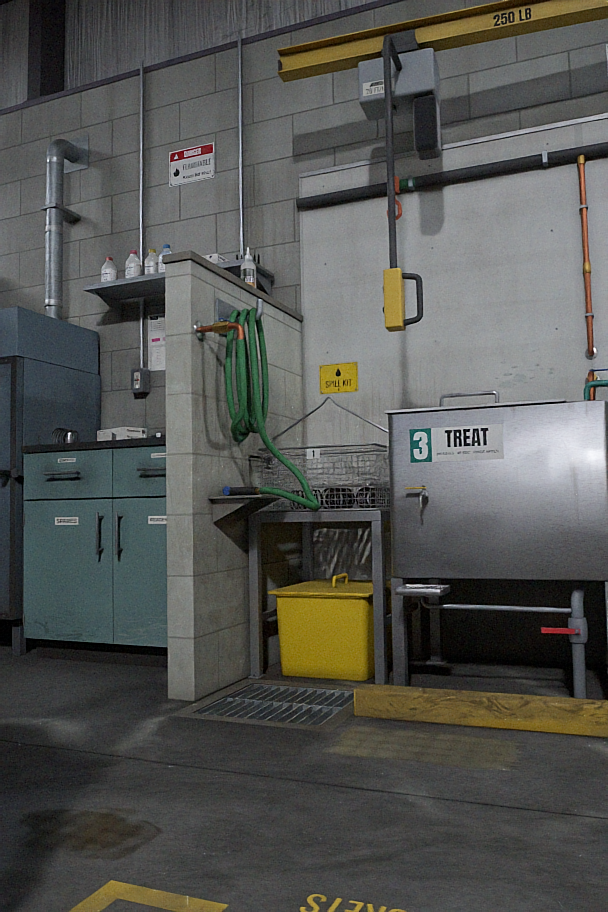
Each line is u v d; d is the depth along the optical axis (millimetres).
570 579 2261
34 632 3123
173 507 2488
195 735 2050
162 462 2928
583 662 2195
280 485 3108
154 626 2900
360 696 2206
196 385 2520
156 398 3679
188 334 2504
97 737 2045
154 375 3691
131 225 3797
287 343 3239
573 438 2280
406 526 2464
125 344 3769
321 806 1542
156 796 1612
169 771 1767
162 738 2028
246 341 2793
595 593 2862
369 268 3288
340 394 3307
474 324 3098
